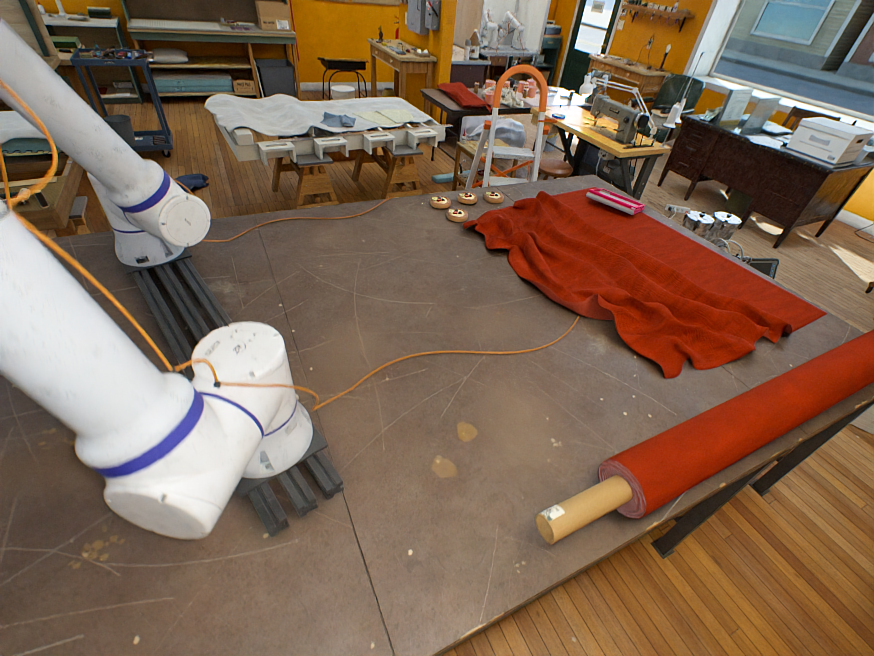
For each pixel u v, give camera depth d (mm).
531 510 931
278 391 787
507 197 2168
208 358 742
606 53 6755
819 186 3547
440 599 786
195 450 601
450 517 903
